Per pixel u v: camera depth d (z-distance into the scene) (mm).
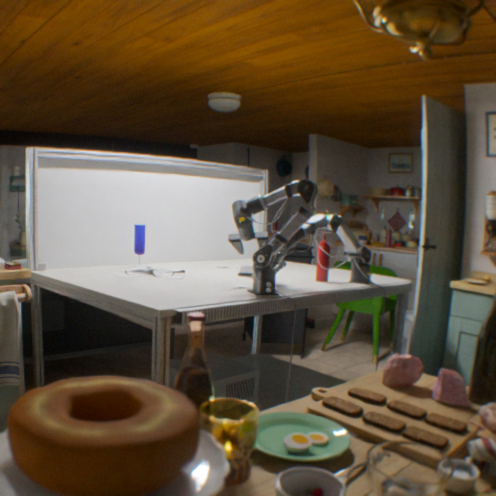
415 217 4438
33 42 2086
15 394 2063
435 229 2259
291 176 5830
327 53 2056
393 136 3941
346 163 4623
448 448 678
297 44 1990
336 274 2273
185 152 5708
